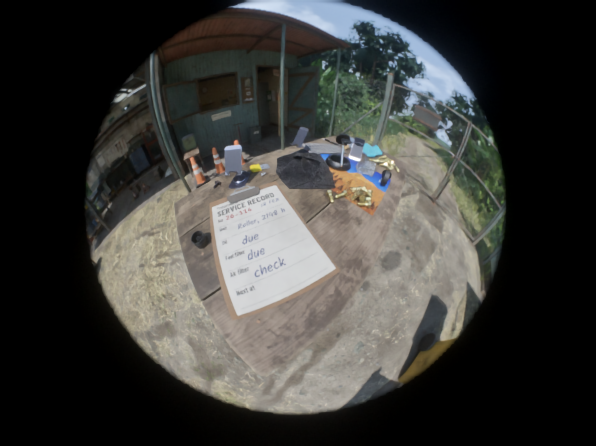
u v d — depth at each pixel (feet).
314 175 1.377
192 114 5.123
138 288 1.621
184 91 3.677
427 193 5.498
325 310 0.586
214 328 1.817
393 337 1.520
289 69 7.071
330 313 0.570
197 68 3.353
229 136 8.561
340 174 1.557
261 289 0.657
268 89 11.184
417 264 2.962
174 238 3.455
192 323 1.718
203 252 0.797
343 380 0.875
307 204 1.178
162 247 3.091
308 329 0.505
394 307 2.176
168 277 2.431
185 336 1.339
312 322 0.536
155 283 2.102
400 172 1.801
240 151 1.164
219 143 8.334
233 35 2.026
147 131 6.372
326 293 0.662
